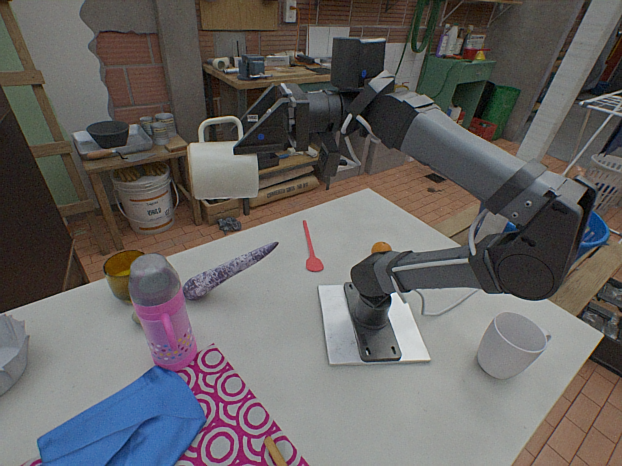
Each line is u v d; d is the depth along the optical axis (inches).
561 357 24.68
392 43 111.68
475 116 152.19
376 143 106.24
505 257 14.37
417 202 100.70
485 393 21.95
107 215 67.69
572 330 26.85
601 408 52.73
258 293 27.45
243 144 17.95
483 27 137.73
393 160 116.93
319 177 107.21
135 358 22.04
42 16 58.61
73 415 18.97
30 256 40.43
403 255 20.86
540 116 31.44
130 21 66.40
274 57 82.89
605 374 57.70
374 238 34.80
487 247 15.83
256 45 84.84
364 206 39.80
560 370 23.79
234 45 81.62
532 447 47.23
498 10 137.53
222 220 83.35
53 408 19.19
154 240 77.13
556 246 12.76
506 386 22.47
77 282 56.65
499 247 15.12
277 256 31.33
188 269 29.05
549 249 12.98
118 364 21.62
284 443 18.62
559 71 29.24
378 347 23.29
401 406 20.83
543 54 132.08
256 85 68.90
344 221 36.91
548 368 23.84
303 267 30.39
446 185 111.37
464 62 117.43
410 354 23.49
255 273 29.29
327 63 90.68
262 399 20.52
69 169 62.68
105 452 17.09
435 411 20.74
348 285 27.94
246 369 22.02
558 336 26.25
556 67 157.54
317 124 18.61
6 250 35.23
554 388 22.62
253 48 84.77
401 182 110.58
